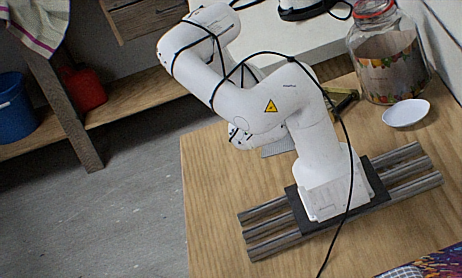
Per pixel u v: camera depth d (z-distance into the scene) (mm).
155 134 4370
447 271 1534
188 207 1971
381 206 1740
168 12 3977
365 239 1679
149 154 4212
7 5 3781
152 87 4281
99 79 4260
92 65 4497
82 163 4200
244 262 1736
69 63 4355
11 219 4087
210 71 1629
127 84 4403
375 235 1680
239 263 1739
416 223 1672
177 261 3402
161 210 3751
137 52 4506
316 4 2602
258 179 1979
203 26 1699
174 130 4344
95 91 4238
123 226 3738
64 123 4103
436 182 1747
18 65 4439
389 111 2026
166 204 3780
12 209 4165
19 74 4247
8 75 4306
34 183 4320
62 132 4155
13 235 3959
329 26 2516
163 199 3822
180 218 3652
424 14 2029
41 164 4472
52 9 3795
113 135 4504
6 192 4329
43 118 4358
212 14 1718
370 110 2085
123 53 4496
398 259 1601
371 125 2025
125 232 3693
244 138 1849
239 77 1800
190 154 2175
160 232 3610
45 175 4357
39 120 4352
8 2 3793
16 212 4129
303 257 1691
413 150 1859
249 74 1803
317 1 2601
